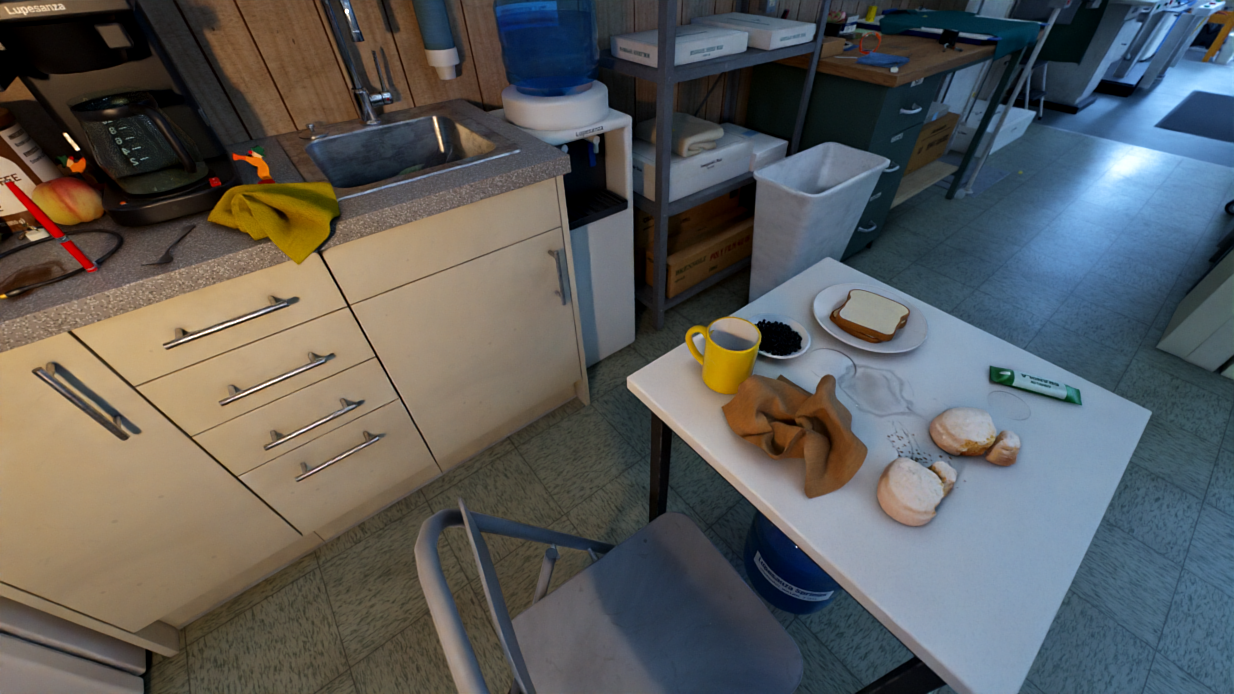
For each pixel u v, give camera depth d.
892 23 2.142
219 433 0.889
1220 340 1.700
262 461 0.976
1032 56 2.411
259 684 1.049
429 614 1.157
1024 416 0.685
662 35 1.234
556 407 1.645
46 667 0.831
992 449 0.620
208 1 0.948
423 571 0.451
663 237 1.655
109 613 0.935
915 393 0.720
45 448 0.727
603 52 1.509
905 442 0.653
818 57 1.676
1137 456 1.482
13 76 0.666
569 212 1.367
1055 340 1.896
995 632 0.477
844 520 0.568
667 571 0.807
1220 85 4.882
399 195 0.870
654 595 0.778
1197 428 1.562
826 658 1.082
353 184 1.186
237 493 0.978
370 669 1.071
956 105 3.067
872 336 0.789
